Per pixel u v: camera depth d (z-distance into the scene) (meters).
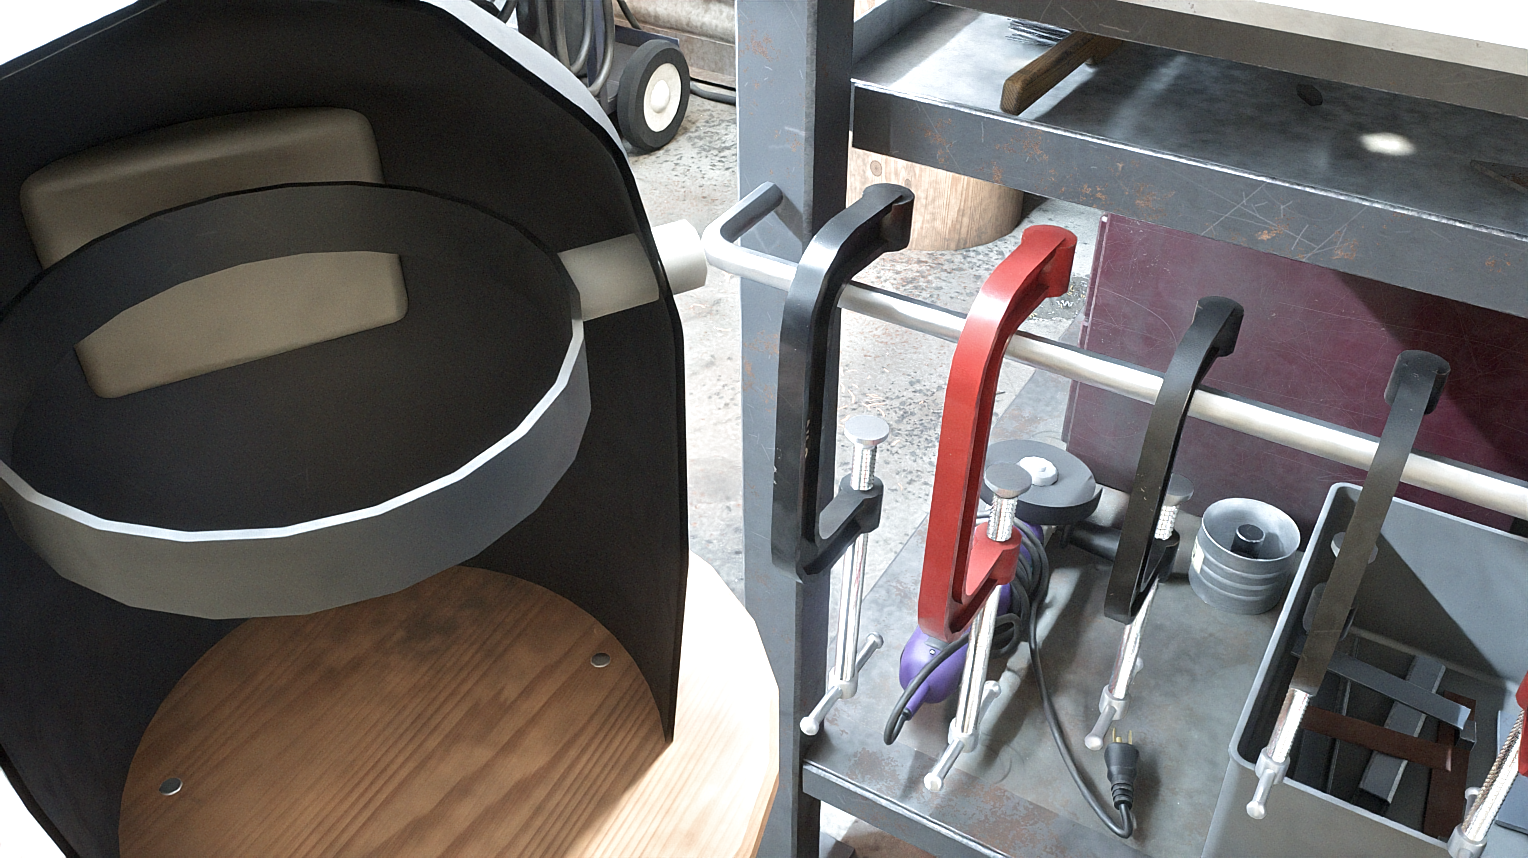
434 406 0.567
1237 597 1.182
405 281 0.531
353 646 0.572
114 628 0.517
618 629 0.571
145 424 0.517
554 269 0.407
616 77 2.444
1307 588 1.175
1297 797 0.872
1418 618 1.139
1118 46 0.863
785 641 0.979
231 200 0.444
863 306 0.659
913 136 0.744
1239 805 0.905
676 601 0.483
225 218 0.447
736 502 1.643
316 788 0.513
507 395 0.552
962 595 0.700
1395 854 0.855
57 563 0.331
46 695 0.466
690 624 0.583
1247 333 1.165
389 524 0.318
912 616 1.194
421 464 0.583
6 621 0.449
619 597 0.560
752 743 0.530
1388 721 1.061
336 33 0.453
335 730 0.535
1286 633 1.079
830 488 0.924
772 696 0.551
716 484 1.671
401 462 0.583
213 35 0.448
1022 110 0.762
